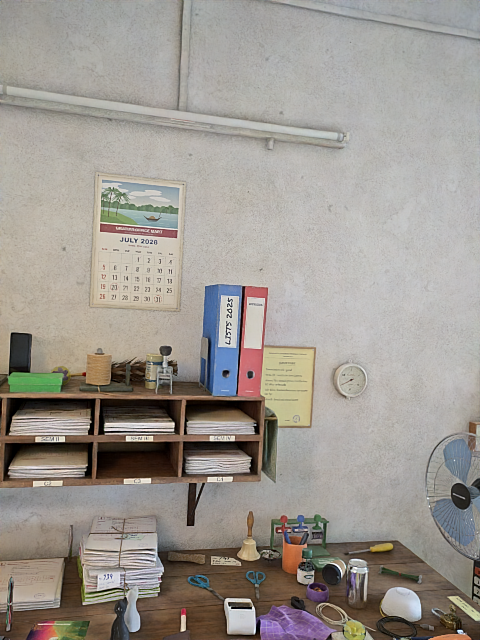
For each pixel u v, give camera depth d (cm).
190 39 210.1
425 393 239.3
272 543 217.3
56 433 173.6
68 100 194.0
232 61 214.1
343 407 230.7
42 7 197.7
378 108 228.9
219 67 213.0
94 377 181.9
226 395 184.5
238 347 184.8
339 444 231.0
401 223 233.5
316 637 163.1
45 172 200.0
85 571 179.4
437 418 241.2
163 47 207.9
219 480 185.3
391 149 231.0
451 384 242.1
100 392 177.9
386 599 180.0
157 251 209.8
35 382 173.0
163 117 204.7
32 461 178.3
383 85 229.0
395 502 238.1
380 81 228.6
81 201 203.2
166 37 208.0
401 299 234.9
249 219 218.1
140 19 205.6
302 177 222.5
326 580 194.4
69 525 207.0
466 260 241.3
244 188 217.2
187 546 217.7
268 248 220.4
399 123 231.3
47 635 157.8
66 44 200.0
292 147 221.0
